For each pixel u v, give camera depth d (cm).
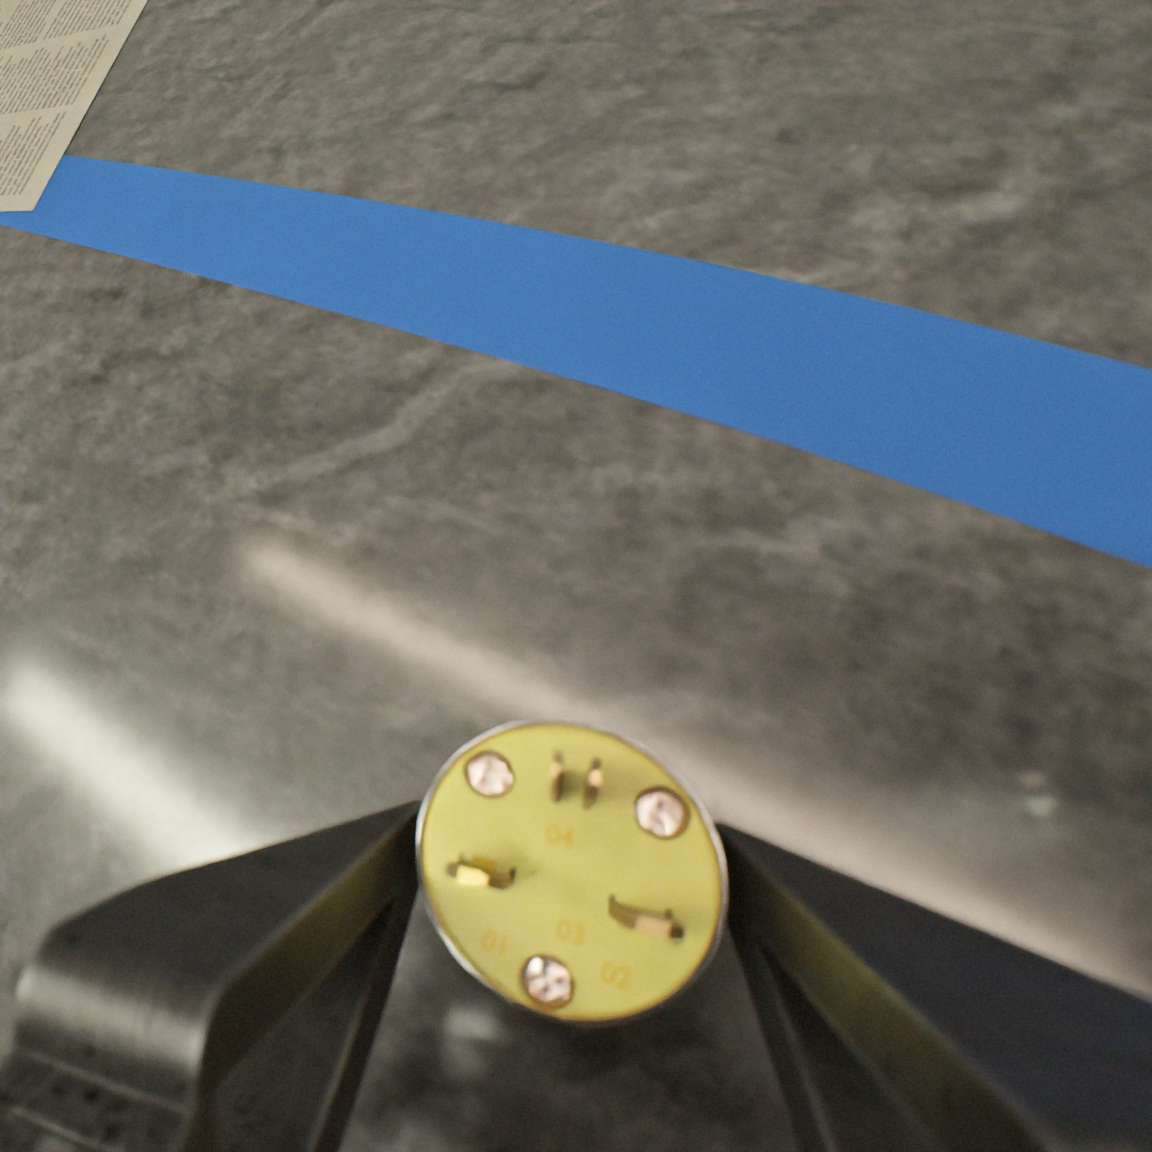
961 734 10.1
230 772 16.0
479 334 17.4
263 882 8.6
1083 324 11.1
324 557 17.1
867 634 11.3
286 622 16.9
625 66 18.4
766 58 16.4
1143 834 8.4
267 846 9.9
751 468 13.3
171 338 22.4
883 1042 5.2
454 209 19.3
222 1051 6.2
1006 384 11.5
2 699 19.8
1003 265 12.2
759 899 8.0
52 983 6.8
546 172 18.4
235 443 19.7
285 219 22.2
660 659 12.9
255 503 18.6
